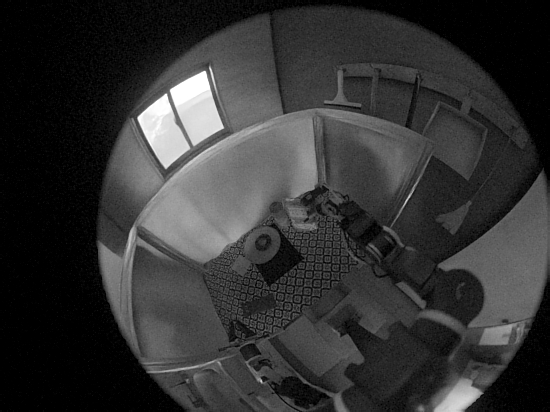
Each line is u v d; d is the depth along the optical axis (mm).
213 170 411
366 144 497
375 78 270
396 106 352
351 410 59
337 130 554
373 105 382
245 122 719
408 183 409
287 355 886
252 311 506
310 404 139
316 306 1162
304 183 876
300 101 674
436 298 146
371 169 578
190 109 339
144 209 197
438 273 176
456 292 129
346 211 371
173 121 302
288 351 910
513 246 168
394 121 414
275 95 688
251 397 236
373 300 1161
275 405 240
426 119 303
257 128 387
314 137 630
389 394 54
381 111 418
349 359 856
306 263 660
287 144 581
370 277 1289
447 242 553
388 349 137
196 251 560
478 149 188
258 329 479
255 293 577
